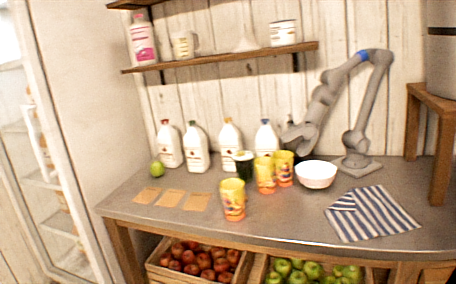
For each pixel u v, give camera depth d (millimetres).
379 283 1054
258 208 923
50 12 1042
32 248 1533
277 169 1015
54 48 1062
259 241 793
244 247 875
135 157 1521
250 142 1356
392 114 1040
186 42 1181
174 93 1462
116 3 1183
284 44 998
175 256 1335
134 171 1508
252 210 918
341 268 1104
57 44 1075
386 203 803
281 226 813
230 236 834
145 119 1601
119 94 1416
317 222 798
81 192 1178
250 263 1283
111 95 1361
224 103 1350
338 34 1042
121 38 1444
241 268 1144
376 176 963
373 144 1111
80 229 1168
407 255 609
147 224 985
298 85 1174
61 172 1087
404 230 675
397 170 968
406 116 998
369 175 980
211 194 1057
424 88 864
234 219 878
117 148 1388
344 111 1123
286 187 1017
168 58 1410
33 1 971
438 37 708
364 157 1045
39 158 1025
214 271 1244
